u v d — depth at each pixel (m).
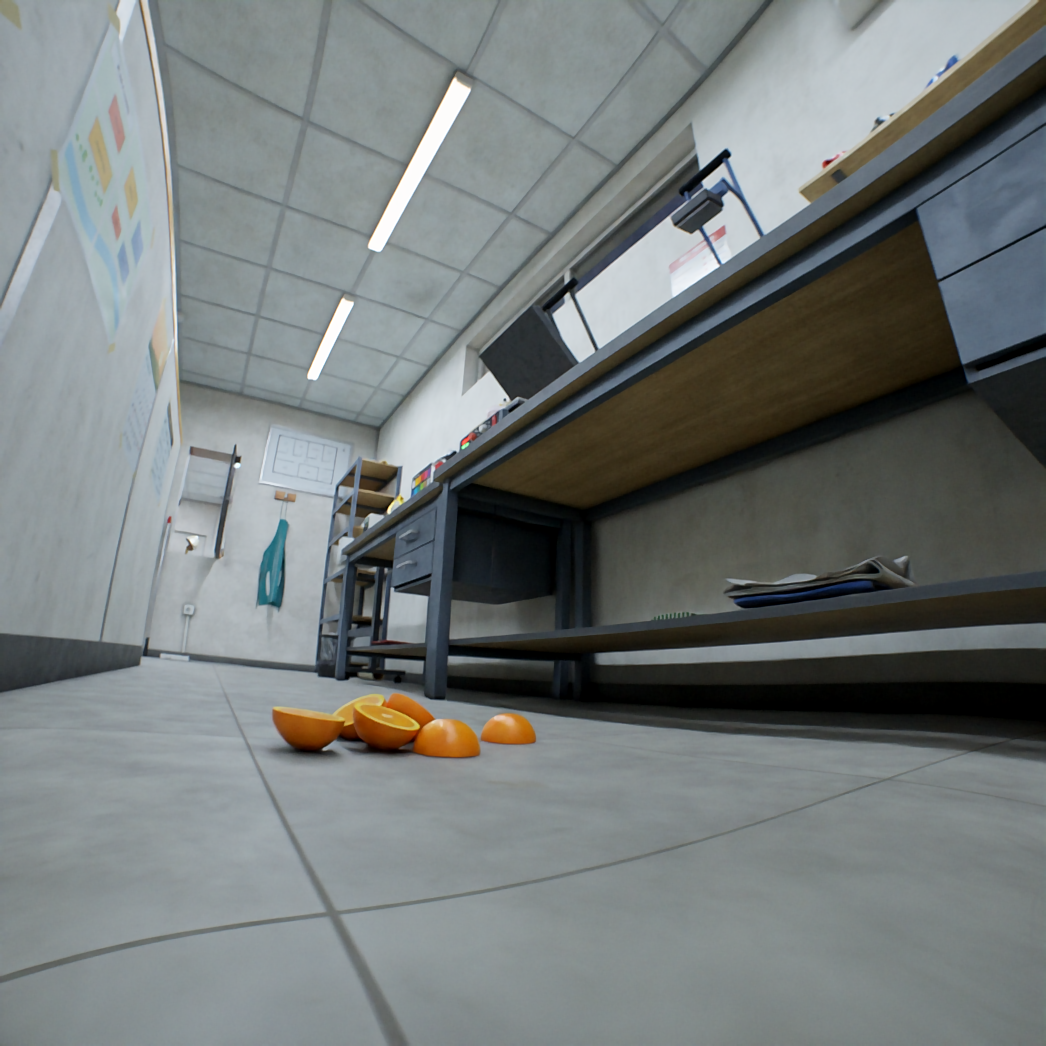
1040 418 0.596
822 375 1.095
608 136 2.264
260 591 4.628
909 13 1.278
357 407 5.155
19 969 0.122
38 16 0.493
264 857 0.205
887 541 1.158
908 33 1.269
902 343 0.948
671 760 0.540
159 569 4.142
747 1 1.713
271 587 4.619
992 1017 0.119
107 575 1.248
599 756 0.574
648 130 2.216
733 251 1.719
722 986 0.126
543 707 1.499
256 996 0.115
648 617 1.833
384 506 4.783
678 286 1.949
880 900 0.174
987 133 0.550
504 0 1.735
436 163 2.455
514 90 2.063
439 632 1.709
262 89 2.056
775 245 0.754
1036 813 0.287
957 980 0.131
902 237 0.703
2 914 0.144
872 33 1.356
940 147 0.574
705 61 1.899
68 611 0.939
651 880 0.205
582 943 0.151
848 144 1.363
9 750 0.343
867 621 0.814
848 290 0.827
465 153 2.395
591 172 2.479
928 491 1.087
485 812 0.318
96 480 0.995
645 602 1.859
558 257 2.906
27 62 0.484
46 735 0.405
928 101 1.064
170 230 1.094
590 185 2.562
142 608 1.981
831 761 0.485
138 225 0.860
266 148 2.334
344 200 2.682
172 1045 0.100
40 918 0.142
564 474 1.785
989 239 0.524
